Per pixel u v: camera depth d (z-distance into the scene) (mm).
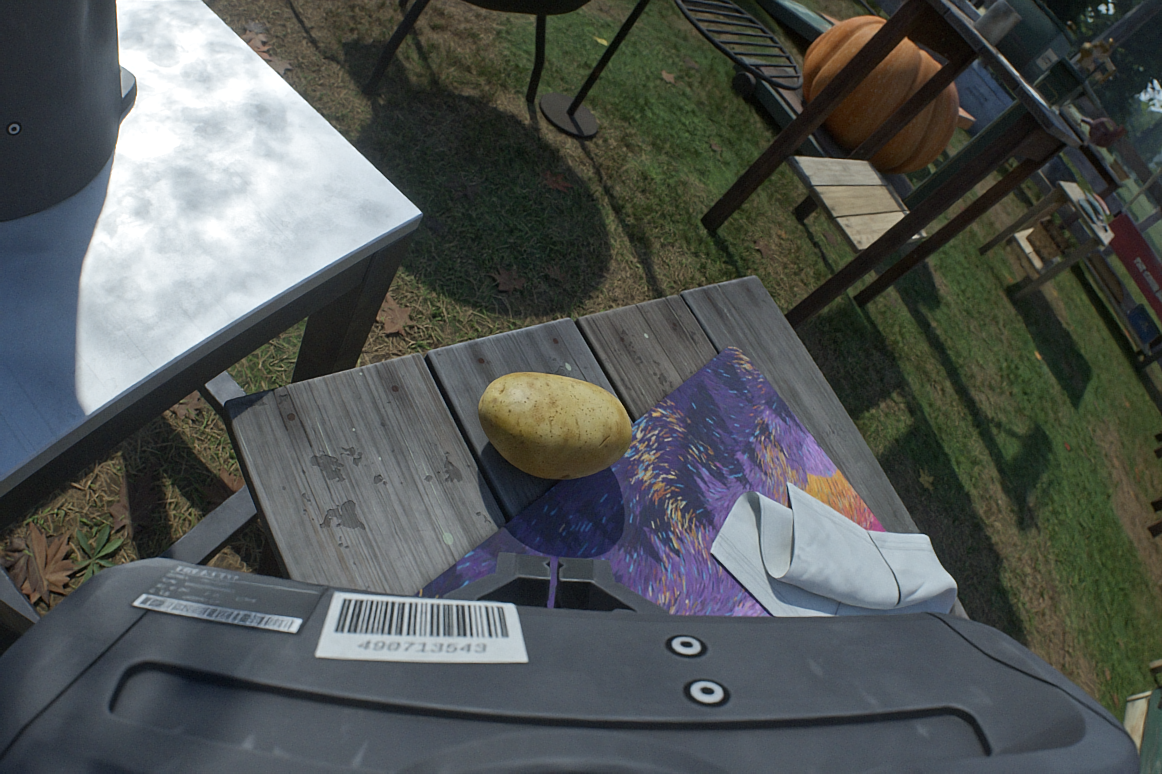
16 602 490
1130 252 4181
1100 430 2904
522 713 92
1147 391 4262
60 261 273
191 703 83
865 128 2176
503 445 358
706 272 1622
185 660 89
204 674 88
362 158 417
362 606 117
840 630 124
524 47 1787
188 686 86
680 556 418
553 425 356
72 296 269
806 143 2287
